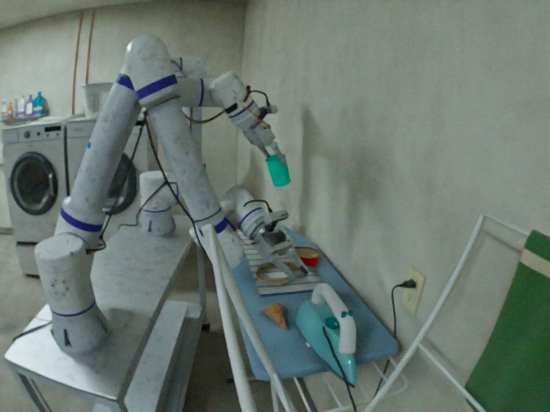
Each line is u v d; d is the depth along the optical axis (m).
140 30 3.354
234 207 1.050
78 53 3.191
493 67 0.509
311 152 1.548
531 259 0.355
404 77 0.816
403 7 0.770
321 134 1.421
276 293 0.995
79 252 0.713
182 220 1.802
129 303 0.986
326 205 1.385
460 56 0.597
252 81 3.070
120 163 2.255
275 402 1.187
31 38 2.884
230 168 4.122
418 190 0.791
